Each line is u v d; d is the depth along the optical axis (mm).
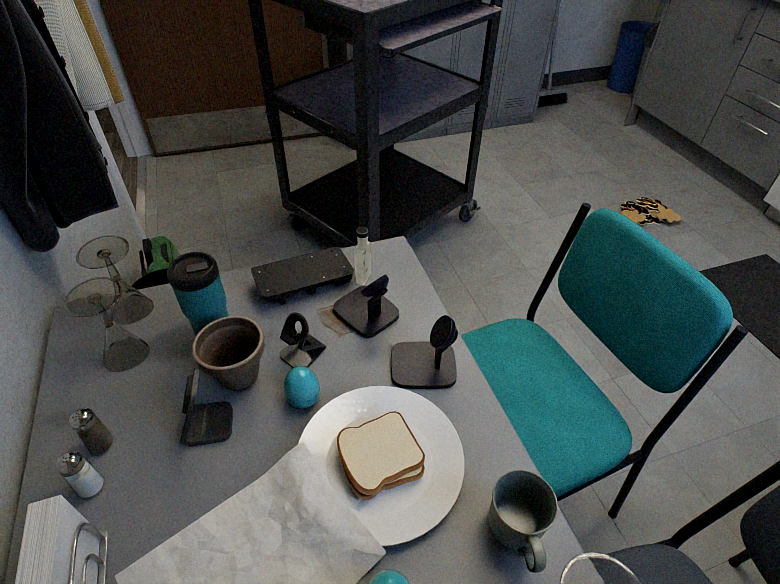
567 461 1105
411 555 696
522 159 2897
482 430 834
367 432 784
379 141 1677
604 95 3533
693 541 1422
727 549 1408
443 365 914
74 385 885
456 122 3034
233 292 1054
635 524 1453
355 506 735
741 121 2433
